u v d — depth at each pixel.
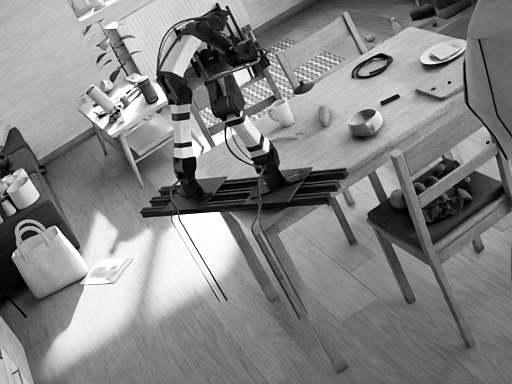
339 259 3.913
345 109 3.368
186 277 4.376
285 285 3.929
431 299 3.389
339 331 3.480
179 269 4.475
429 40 3.580
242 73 2.898
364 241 3.945
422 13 5.876
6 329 4.047
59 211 5.117
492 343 3.025
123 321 4.281
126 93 5.954
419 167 2.730
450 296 2.965
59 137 6.791
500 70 1.513
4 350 3.686
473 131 2.781
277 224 2.986
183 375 3.686
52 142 6.781
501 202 2.994
